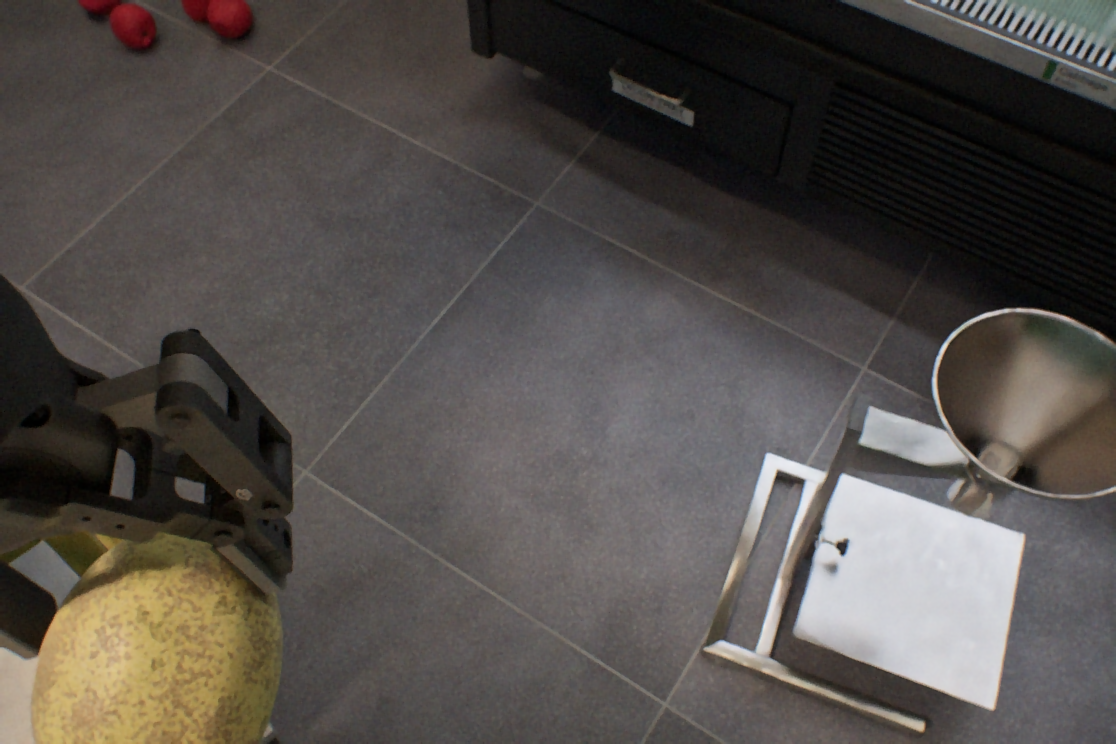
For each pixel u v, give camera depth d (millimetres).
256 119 1939
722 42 1580
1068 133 1354
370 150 1896
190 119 1941
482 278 1743
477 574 1475
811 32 1466
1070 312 1599
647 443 1579
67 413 266
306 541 1503
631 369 1648
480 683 1395
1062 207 1450
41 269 1763
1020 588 1455
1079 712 1367
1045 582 1459
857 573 1375
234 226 1807
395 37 2050
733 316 1698
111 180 1865
